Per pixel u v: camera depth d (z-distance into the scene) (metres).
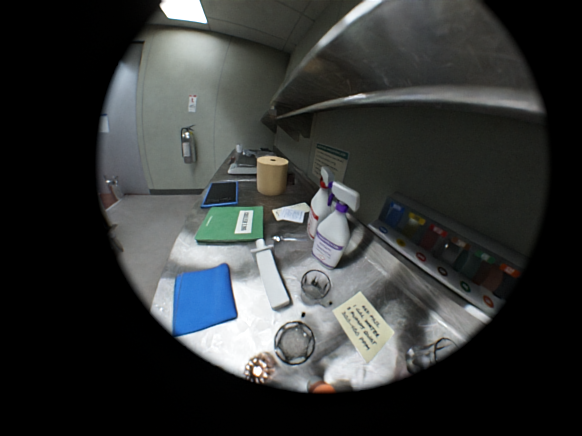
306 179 0.758
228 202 0.451
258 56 1.306
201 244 0.228
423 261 0.150
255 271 0.228
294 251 0.331
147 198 0.761
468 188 0.160
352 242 0.408
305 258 0.314
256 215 0.429
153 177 0.856
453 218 0.180
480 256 0.084
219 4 0.436
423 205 0.238
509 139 0.086
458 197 0.177
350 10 0.413
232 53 1.079
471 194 0.153
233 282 0.177
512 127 0.079
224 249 0.252
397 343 0.083
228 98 1.313
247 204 0.499
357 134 0.451
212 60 0.964
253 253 0.240
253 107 1.579
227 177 0.687
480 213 0.131
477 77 0.072
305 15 0.767
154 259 0.339
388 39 0.092
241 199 0.520
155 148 0.821
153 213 0.669
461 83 0.100
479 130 0.138
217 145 1.428
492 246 0.080
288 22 0.868
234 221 0.357
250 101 1.520
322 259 0.291
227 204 0.439
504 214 0.088
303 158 0.878
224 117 1.372
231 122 1.459
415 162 0.273
